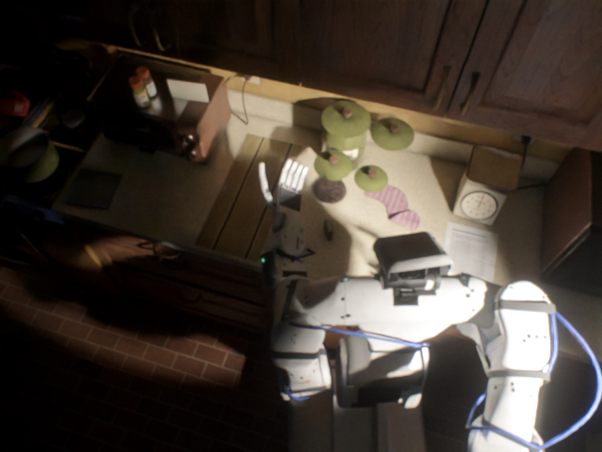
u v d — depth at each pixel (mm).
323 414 1814
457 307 954
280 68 1231
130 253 1871
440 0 966
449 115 1197
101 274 2155
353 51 1124
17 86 1928
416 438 1772
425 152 1762
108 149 1781
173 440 2113
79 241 1878
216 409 2180
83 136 1843
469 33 1000
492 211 1569
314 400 1839
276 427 2142
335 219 1629
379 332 1008
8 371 2263
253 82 1734
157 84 1653
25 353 2307
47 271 2377
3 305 2432
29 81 1941
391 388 1292
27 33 1800
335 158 1534
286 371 1078
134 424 2145
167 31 1238
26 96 1900
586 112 1082
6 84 1850
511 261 1550
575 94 1048
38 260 2220
